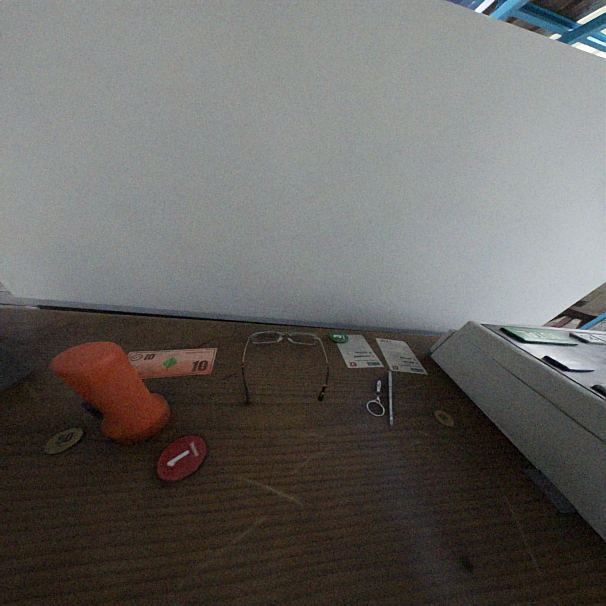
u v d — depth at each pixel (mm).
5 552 135
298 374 321
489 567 162
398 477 211
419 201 371
